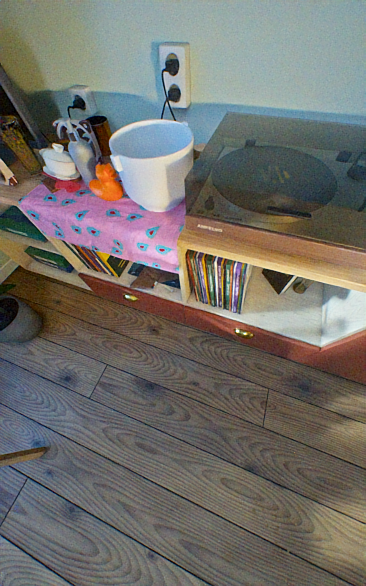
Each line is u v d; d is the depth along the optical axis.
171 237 0.503
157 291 0.917
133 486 0.821
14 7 0.551
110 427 0.926
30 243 0.974
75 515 0.784
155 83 0.586
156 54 0.533
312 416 0.920
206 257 0.609
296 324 0.815
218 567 0.706
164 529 0.757
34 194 0.615
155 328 1.161
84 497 0.809
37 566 0.722
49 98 0.726
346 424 0.901
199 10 0.449
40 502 0.806
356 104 0.487
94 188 0.559
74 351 1.110
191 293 0.905
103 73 0.608
